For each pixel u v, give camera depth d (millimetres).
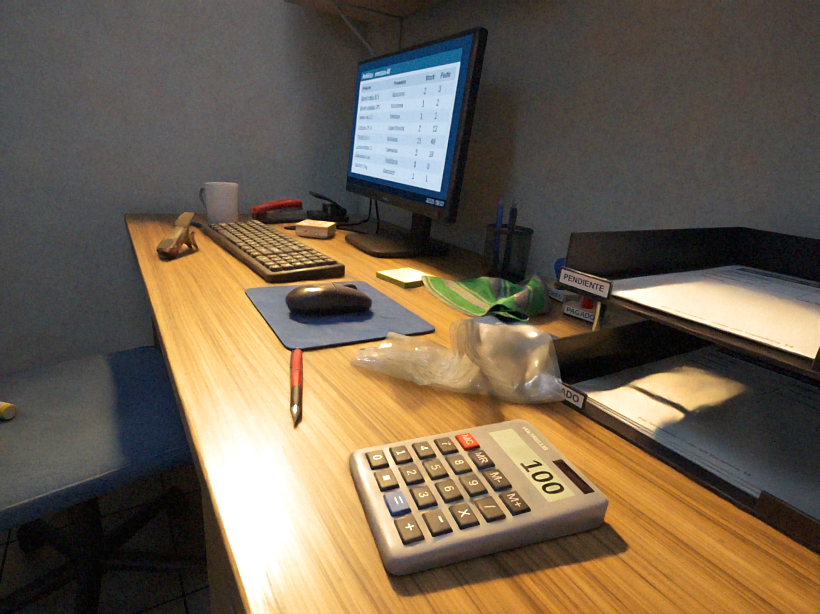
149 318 1358
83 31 1085
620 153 769
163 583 1050
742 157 624
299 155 1431
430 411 412
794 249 555
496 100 993
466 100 761
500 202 842
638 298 393
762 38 591
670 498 329
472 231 1105
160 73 1186
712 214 662
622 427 405
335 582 244
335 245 1039
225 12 1216
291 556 257
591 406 436
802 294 457
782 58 576
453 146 792
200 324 554
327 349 517
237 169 1353
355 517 288
